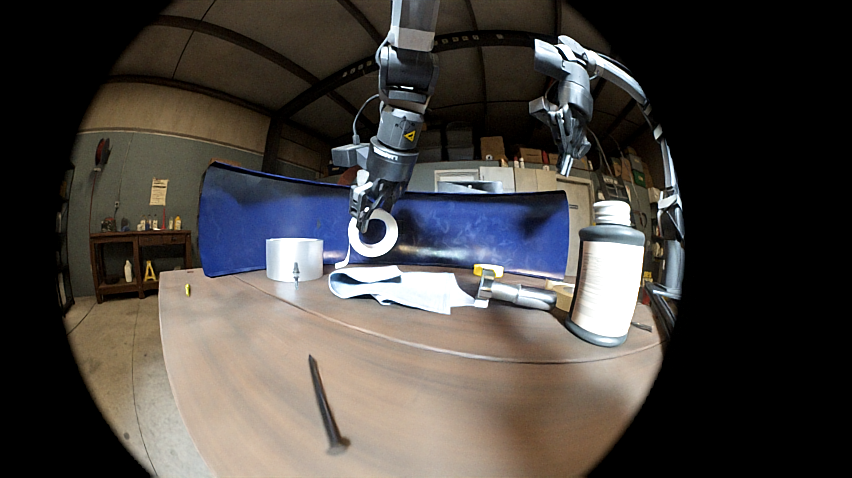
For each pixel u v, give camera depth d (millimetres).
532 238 384
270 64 1953
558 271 308
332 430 53
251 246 382
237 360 92
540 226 363
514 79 1970
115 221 926
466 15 987
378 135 245
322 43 1743
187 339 92
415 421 63
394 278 288
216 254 303
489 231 479
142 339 675
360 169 2056
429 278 285
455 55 1866
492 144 2852
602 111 1140
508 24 826
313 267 323
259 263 388
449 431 53
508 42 1020
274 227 430
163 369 568
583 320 90
